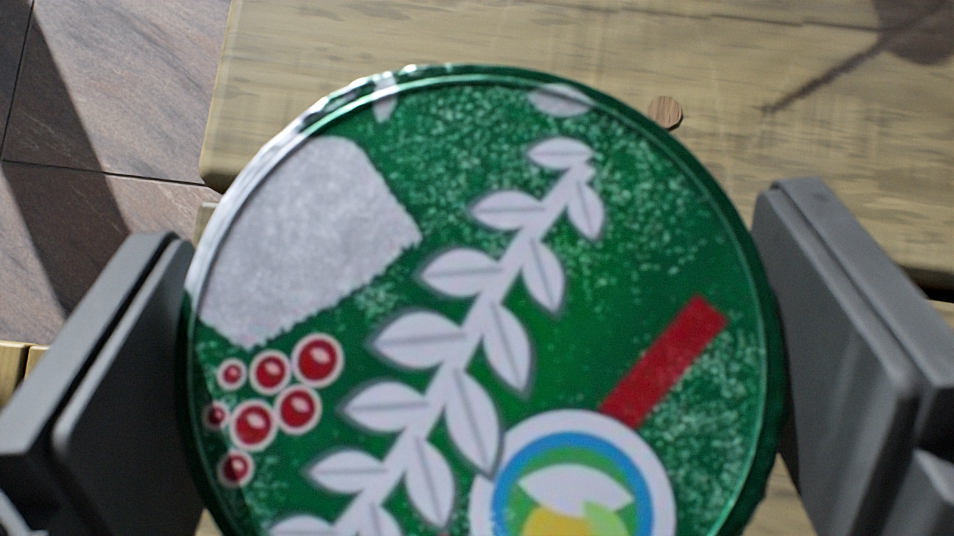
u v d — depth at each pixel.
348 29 0.194
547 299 0.087
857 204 0.184
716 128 0.187
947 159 0.184
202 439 0.086
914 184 0.184
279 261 0.088
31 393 0.069
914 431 0.064
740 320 0.086
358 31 0.194
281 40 0.195
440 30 0.194
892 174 0.184
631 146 0.089
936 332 0.065
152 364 0.083
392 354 0.087
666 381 0.085
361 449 0.085
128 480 0.076
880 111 0.187
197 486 0.085
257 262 0.088
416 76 0.091
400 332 0.087
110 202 0.990
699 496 0.083
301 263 0.088
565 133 0.089
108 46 1.019
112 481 0.073
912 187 0.184
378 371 0.086
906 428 0.064
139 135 1.001
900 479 0.067
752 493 0.083
